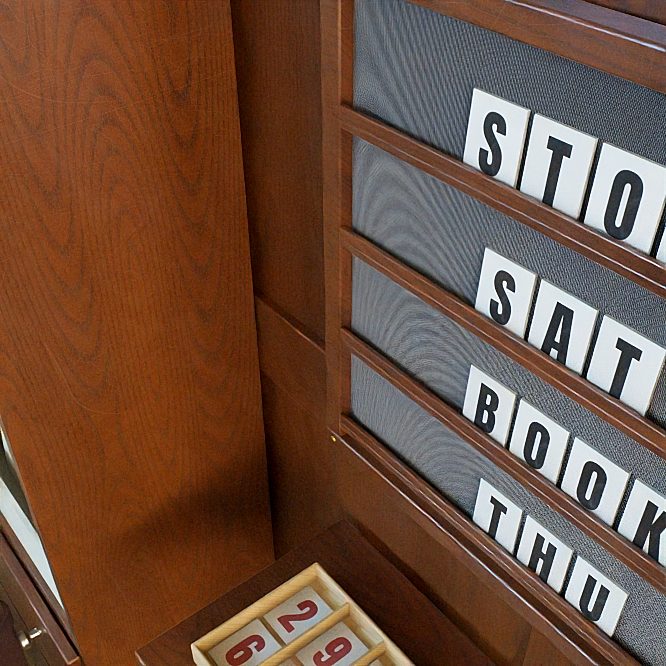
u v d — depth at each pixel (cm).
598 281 57.3
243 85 89.2
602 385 59.9
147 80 80.4
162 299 94.5
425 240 70.2
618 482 62.9
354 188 75.2
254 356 108.6
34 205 79.4
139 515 109.6
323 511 116.5
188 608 126.6
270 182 92.7
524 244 61.4
